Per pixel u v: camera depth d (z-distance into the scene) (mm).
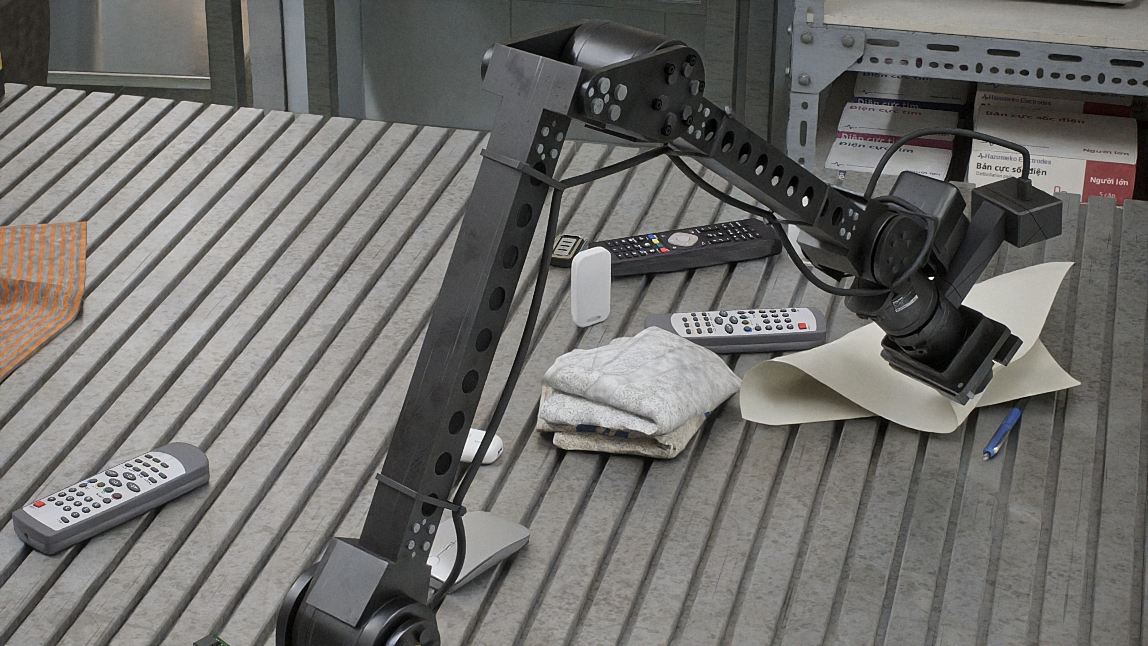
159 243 2299
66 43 4516
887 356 1947
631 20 3569
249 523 1831
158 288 2208
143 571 1767
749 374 1987
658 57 1417
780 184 1634
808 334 2095
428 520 1408
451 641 1688
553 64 1377
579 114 1377
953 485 1894
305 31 3598
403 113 3731
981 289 2118
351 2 3662
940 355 1886
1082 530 1832
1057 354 2101
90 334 2140
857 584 1759
